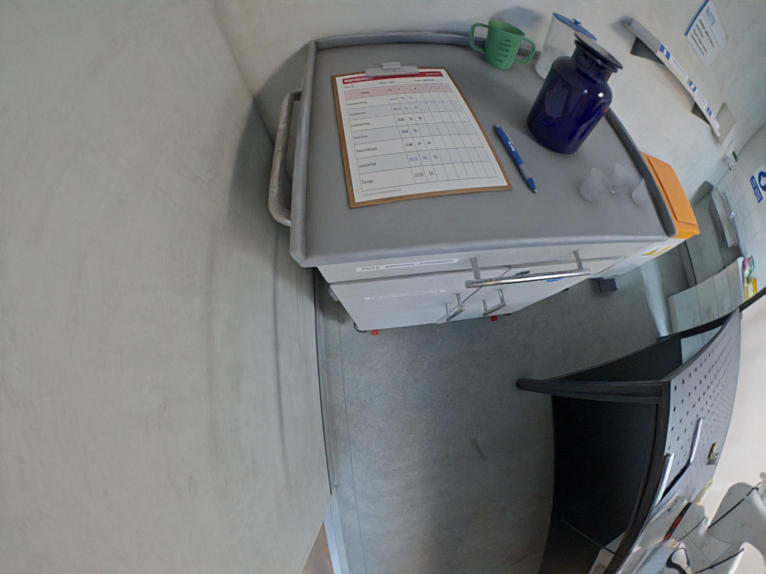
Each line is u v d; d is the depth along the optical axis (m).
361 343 1.218
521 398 1.117
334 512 0.999
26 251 0.071
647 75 0.324
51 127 0.060
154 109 0.234
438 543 0.930
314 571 0.885
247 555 0.294
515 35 0.323
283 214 0.393
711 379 0.281
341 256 0.308
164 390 0.260
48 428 0.065
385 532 0.962
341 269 0.373
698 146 0.441
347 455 1.080
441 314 0.869
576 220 0.313
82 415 0.124
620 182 0.334
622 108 0.536
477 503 0.985
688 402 0.288
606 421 0.840
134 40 0.127
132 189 0.224
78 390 0.129
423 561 0.899
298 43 0.442
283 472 0.561
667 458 0.253
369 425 1.116
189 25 0.232
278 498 0.494
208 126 0.382
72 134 0.104
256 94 0.559
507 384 1.140
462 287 0.544
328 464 1.002
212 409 0.355
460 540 0.927
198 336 0.354
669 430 0.281
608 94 0.210
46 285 0.104
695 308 0.862
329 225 0.318
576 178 0.334
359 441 1.097
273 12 0.346
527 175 0.323
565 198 0.323
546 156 0.345
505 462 1.036
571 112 0.265
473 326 1.221
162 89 0.238
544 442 1.047
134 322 0.229
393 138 0.349
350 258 0.312
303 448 0.744
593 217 0.314
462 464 1.048
